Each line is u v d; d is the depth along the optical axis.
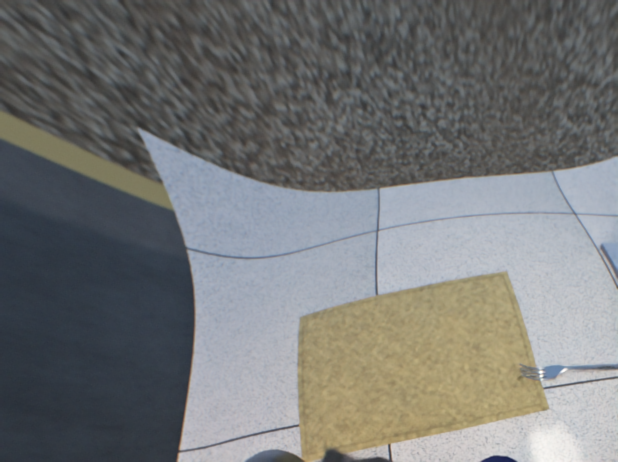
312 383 0.549
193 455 0.513
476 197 0.713
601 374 0.563
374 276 0.624
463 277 0.623
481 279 0.617
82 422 1.488
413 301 0.600
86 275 1.720
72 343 1.605
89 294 1.690
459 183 0.736
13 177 1.824
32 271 1.699
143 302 1.703
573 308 0.603
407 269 0.629
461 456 0.517
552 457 0.518
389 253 0.645
